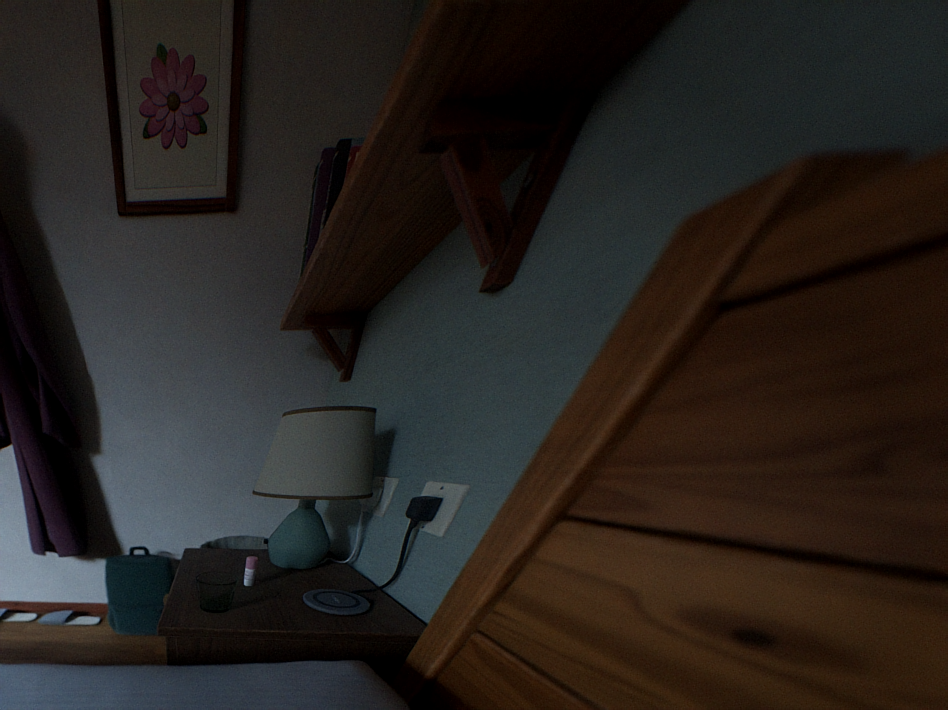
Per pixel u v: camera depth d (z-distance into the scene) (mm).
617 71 250
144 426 962
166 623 425
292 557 613
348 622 428
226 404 914
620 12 216
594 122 264
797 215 138
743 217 150
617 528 206
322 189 530
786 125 173
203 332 818
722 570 159
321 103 601
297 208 682
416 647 372
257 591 529
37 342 763
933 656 112
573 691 227
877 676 121
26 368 811
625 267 240
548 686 237
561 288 284
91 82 601
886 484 121
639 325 186
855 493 126
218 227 705
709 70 202
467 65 245
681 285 169
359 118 609
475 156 286
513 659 266
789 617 140
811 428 136
